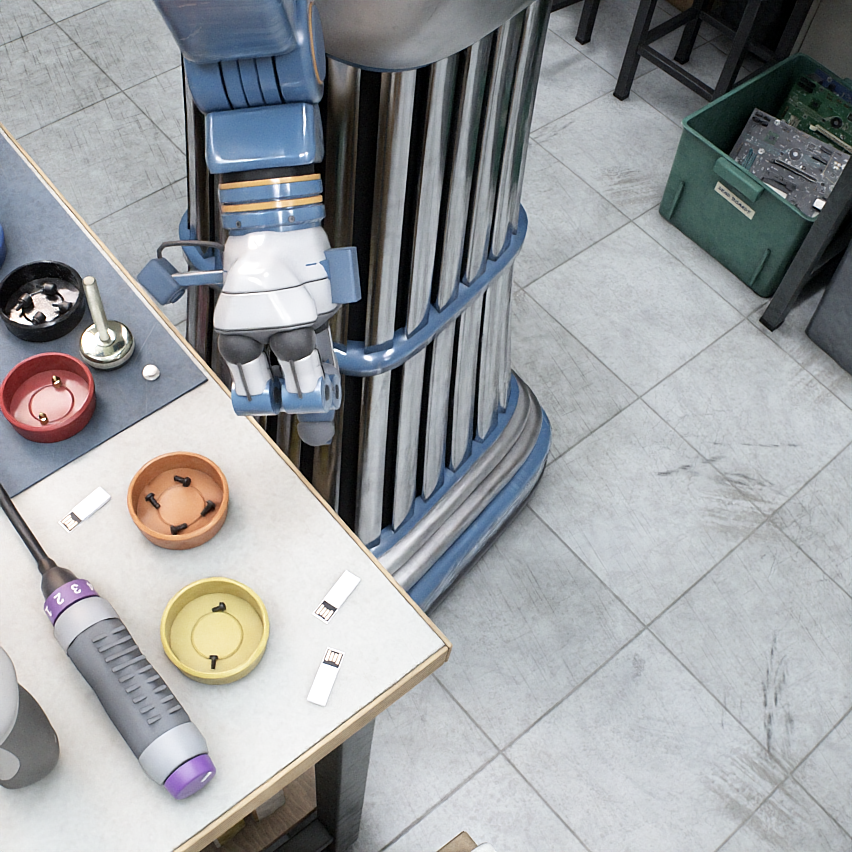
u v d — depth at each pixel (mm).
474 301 1096
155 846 594
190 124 938
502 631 1517
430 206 898
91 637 620
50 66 2101
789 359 1843
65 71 2095
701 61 2296
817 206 1906
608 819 1380
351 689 658
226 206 568
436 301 1045
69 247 832
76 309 774
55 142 1979
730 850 1369
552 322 1838
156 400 760
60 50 2131
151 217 1891
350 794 1026
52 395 749
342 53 691
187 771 586
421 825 1356
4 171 872
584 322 1844
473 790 1387
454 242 981
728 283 1929
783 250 1801
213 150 554
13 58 2107
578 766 1417
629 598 1563
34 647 652
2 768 559
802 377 1824
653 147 2116
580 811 1383
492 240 1072
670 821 1385
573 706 1464
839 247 1822
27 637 656
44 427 713
